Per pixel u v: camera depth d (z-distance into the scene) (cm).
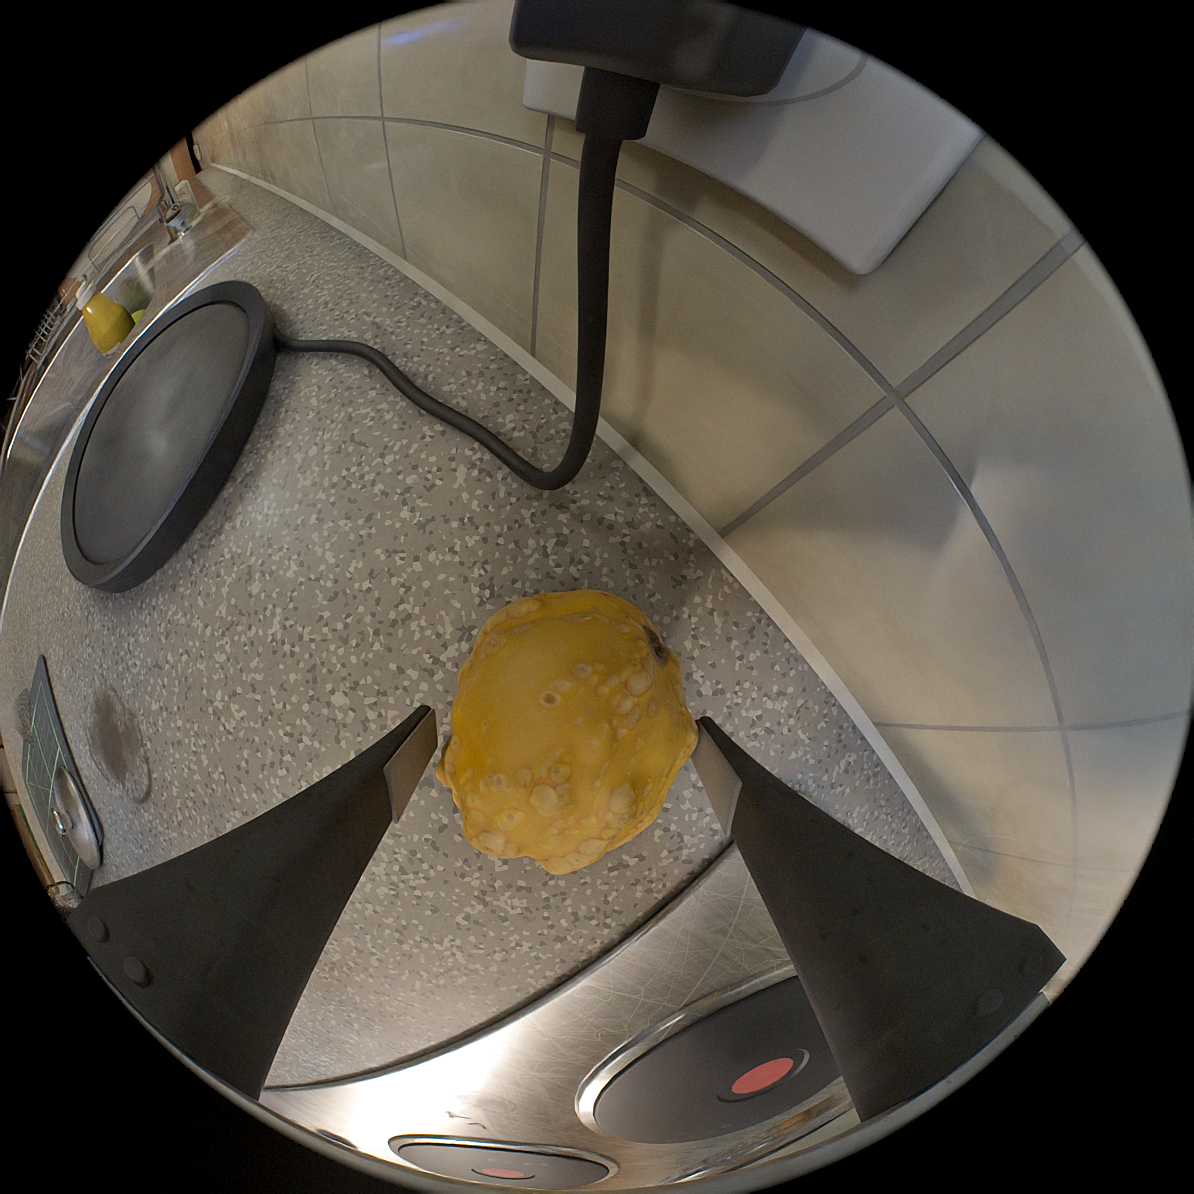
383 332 16.4
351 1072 9.8
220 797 12.3
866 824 15.4
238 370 13.8
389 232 15.2
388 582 14.8
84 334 16.2
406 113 6.9
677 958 13.0
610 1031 12.0
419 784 13.8
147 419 12.6
